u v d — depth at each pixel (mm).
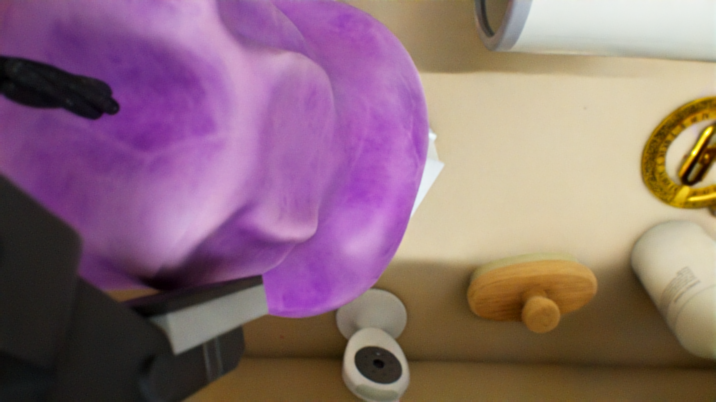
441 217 584
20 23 104
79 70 106
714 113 528
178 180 102
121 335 66
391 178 176
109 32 99
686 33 275
